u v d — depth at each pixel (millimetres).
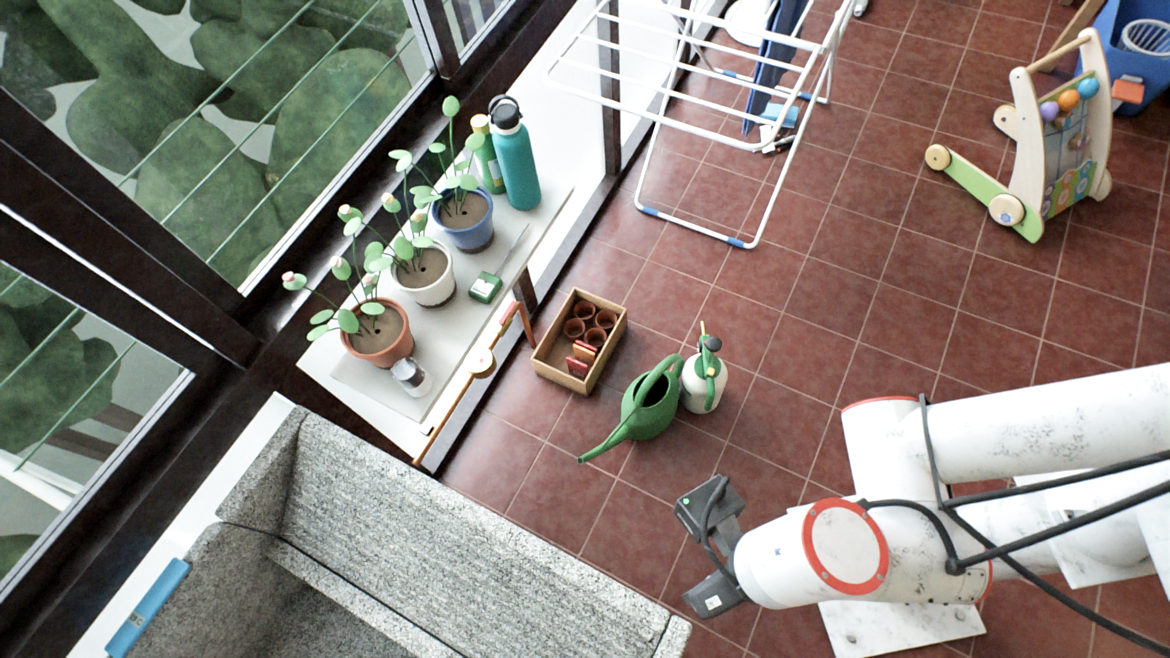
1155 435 474
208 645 1088
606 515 1790
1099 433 492
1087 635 1566
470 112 1272
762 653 1600
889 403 596
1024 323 1965
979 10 2639
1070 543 871
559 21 1457
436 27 1109
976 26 2594
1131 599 1595
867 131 2379
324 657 1223
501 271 1255
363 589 1110
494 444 1915
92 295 753
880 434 588
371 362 1114
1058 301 1991
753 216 2237
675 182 2337
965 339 1956
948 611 1601
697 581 1690
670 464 1844
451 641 1030
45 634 852
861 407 610
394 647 1221
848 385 1915
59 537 845
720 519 665
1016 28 2570
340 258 1022
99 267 730
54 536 843
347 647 1228
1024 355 1916
